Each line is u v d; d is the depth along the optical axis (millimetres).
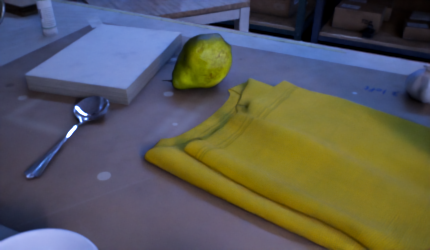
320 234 317
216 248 318
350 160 386
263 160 398
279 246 320
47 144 434
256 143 418
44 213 348
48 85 525
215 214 349
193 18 1081
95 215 347
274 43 689
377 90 546
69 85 516
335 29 2324
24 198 364
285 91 519
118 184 381
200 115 487
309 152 396
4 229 334
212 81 518
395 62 626
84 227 335
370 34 2186
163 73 585
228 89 542
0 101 512
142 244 321
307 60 628
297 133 414
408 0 2590
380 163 400
